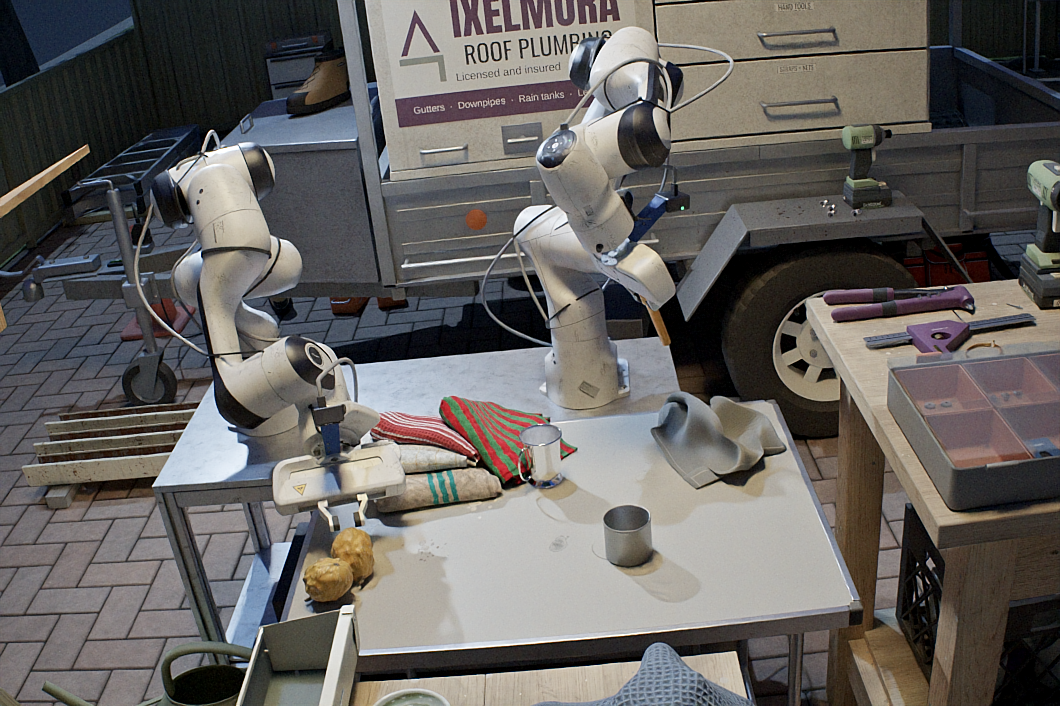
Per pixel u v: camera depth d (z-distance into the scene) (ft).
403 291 10.175
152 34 24.908
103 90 22.962
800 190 9.828
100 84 22.843
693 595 4.735
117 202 11.196
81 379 13.382
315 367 5.316
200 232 5.487
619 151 5.245
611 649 4.580
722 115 9.444
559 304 6.827
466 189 9.840
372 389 7.645
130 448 10.739
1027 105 11.279
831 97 9.347
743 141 9.543
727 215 9.761
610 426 6.200
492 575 5.038
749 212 9.526
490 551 5.216
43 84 19.852
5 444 11.905
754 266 9.760
